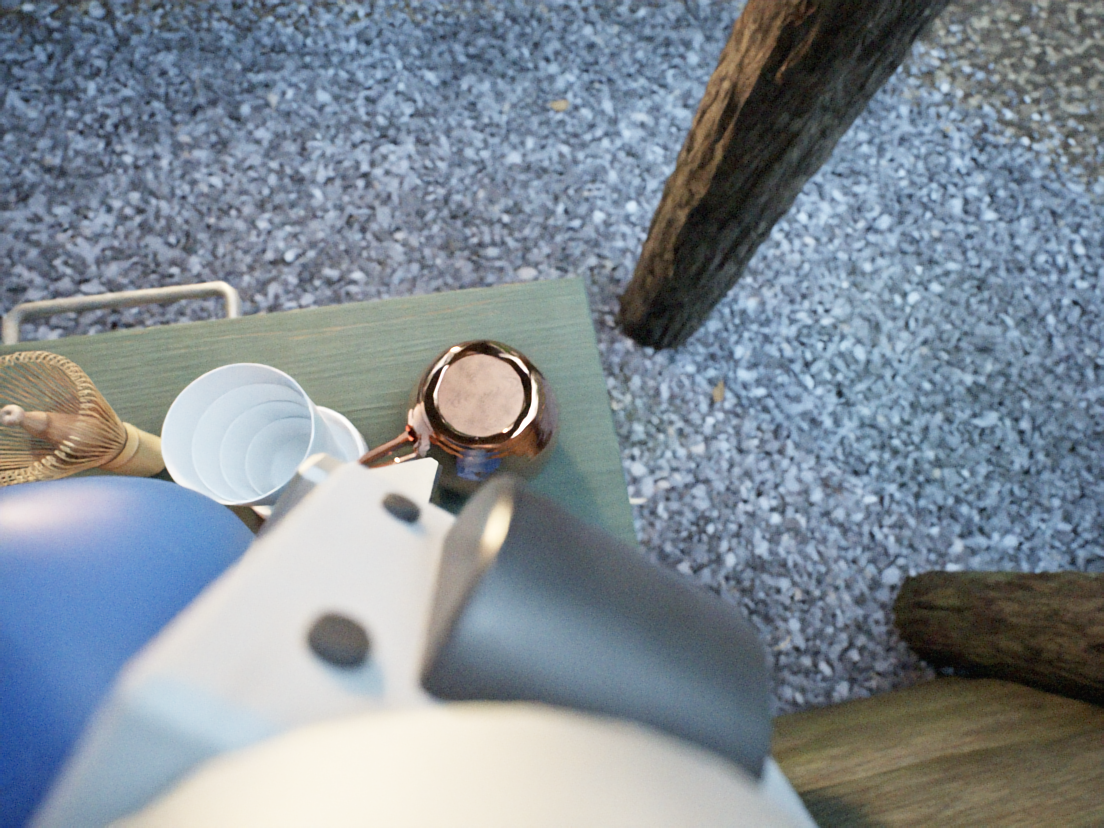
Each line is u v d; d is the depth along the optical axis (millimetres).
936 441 1100
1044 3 1437
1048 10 1432
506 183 1193
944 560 1039
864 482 1068
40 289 1027
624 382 1084
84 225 1061
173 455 276
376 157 1157
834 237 1207
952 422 1122
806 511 1048
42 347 383
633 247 1154
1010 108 1336
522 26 1273
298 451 374
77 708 91
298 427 365
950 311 1195
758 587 998
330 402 391
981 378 1146
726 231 728
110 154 1111
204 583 112
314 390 392
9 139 1094
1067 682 719
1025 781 558
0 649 90
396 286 1094
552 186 1176
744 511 1031
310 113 1170
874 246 1210
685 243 777
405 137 1176
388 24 1249
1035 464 1106
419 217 1135
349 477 82
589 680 53
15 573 95
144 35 1181
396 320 410
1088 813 497
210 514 128
